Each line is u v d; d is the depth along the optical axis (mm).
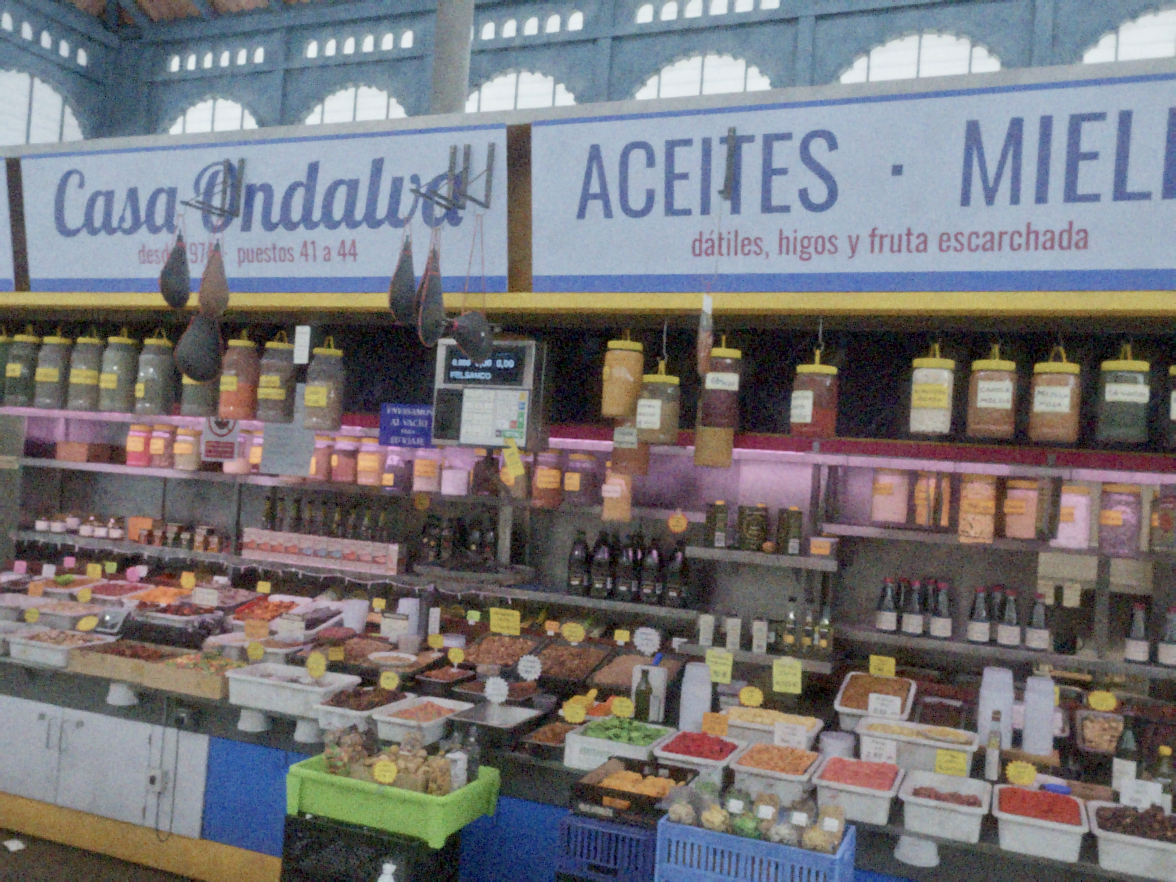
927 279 3150
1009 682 3785
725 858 2902
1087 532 3851
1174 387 3030
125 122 15593
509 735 3851
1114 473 3711
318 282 4001
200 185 4162
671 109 3396
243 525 6008
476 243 3720
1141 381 3053
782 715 3931
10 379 4789
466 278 3753
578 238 3568
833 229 3238
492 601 5377
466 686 4322
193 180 4172
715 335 4096
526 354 3799
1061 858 3117
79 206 4419
